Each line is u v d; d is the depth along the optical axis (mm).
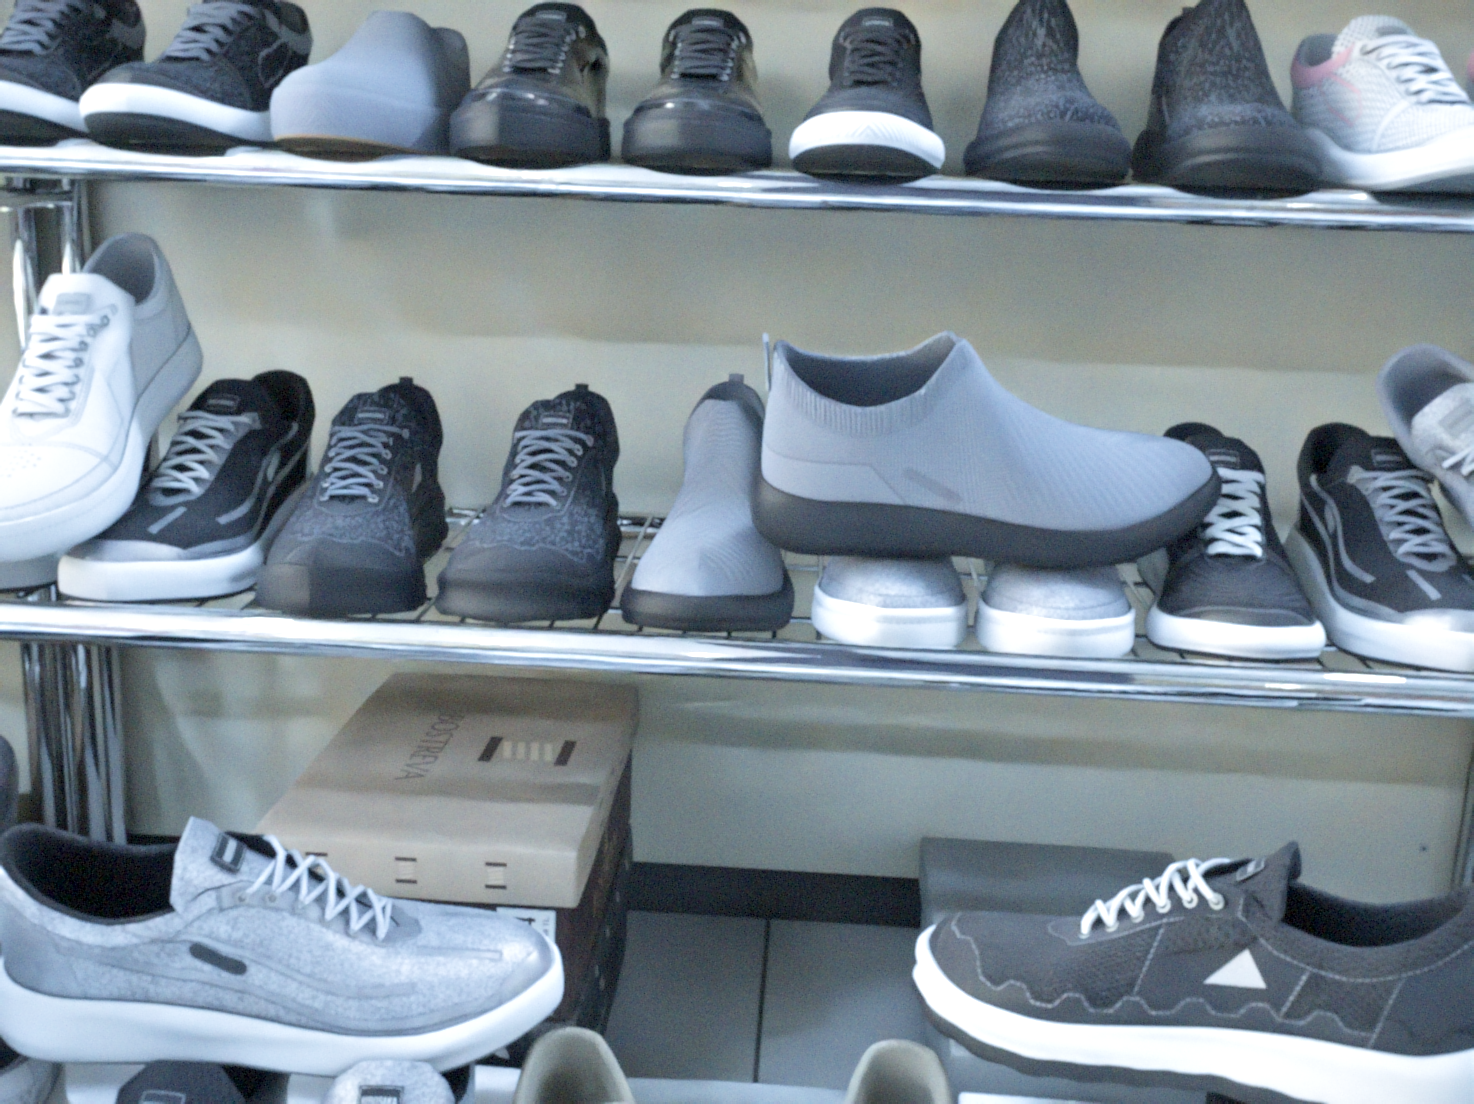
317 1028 786
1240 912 760
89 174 985
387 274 1296
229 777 1416
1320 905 793
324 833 1011
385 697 1263
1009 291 1272
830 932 1426
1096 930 806
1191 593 941
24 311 1293
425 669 1381
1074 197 953
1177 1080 777
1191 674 870
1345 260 1252
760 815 1398
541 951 829
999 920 844
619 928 1306
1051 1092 1020
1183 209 951
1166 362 1280
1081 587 925
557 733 1198
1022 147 943
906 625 909
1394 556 979
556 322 1298
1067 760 1369
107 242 1069
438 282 1295
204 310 1312
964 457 908
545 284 1291
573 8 1098
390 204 1282
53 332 966
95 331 980
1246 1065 766
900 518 925
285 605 924
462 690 1285
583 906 1065
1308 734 1352
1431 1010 724
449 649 887
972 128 1242
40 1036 777
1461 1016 723
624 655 882
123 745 1398
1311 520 1092
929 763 1377
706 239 1275
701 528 981
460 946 816
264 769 1412
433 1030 792
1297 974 744
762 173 963
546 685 1305
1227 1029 770
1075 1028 788
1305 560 1084
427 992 793
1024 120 948
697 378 1304
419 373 1315
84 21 1086
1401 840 1371
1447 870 1375
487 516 1000
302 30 1143
